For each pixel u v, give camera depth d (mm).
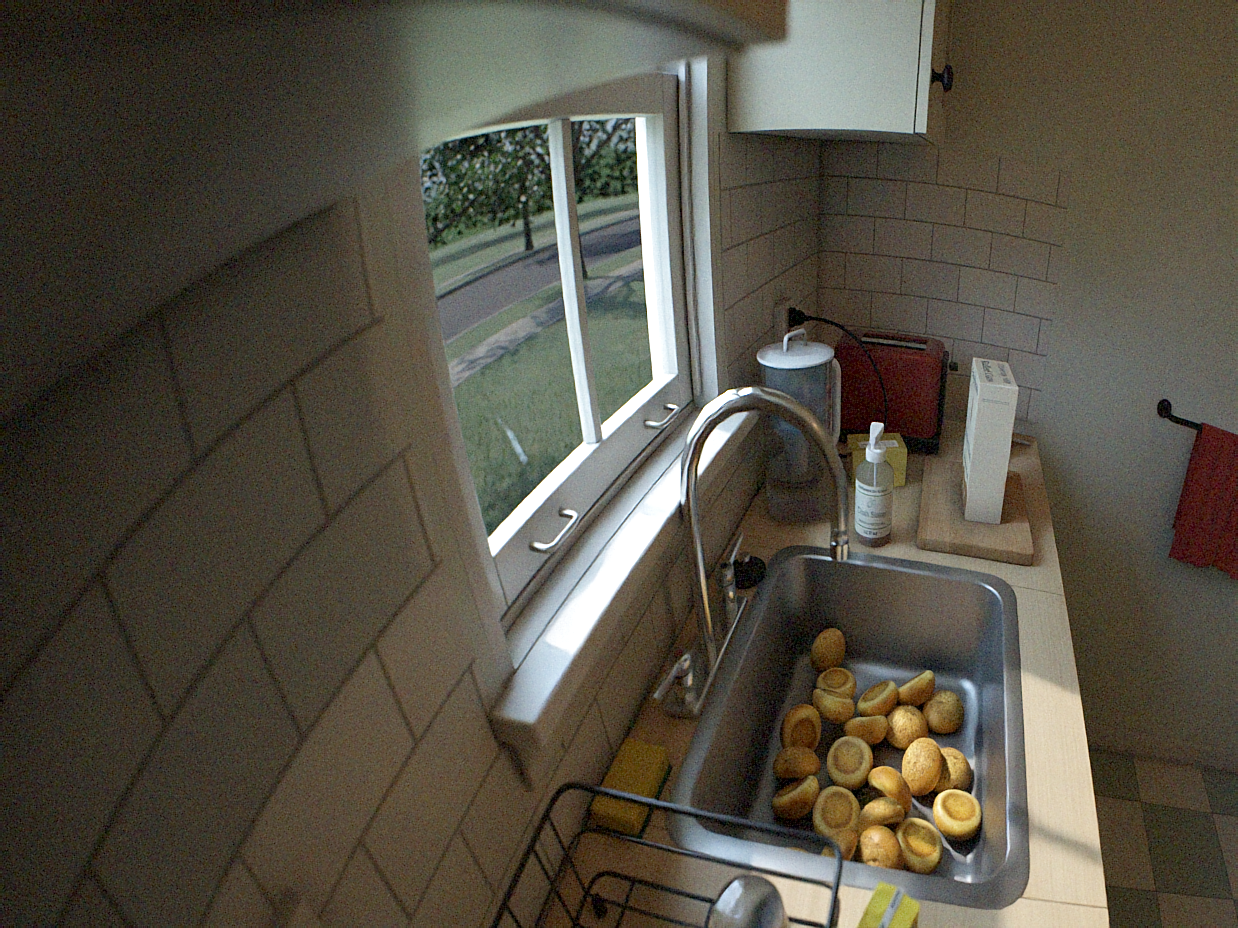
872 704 950
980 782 906
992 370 960
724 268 785
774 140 867
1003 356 1401
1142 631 1809
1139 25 895
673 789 644
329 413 218
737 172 752
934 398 1199
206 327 110
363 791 287
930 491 1109
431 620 346
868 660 1064
